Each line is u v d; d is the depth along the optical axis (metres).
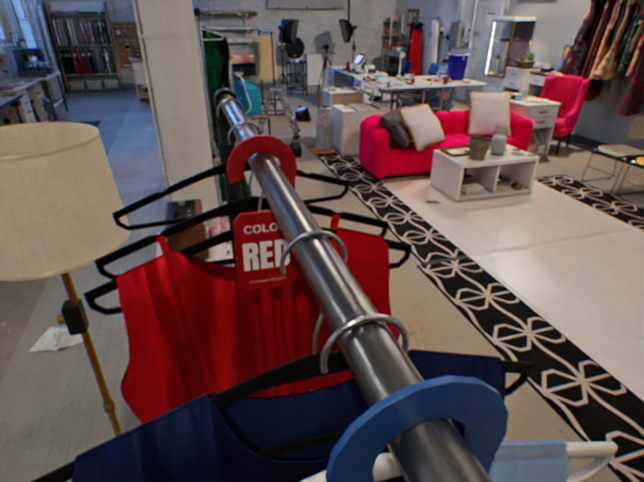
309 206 0.624
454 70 6.448
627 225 4.238
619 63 6.239
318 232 0.271
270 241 0.484
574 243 3.913
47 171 0.938
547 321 2.918
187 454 0.311
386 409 0.139
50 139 1.197
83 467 0.299
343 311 0.206
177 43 1.897
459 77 6.487
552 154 6.388
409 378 0.166
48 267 1.001
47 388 2.399
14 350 2.669
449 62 6.456
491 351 2.665
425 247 3.837
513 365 0.393
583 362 2.576
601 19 6.242
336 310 0.210
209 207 2.299
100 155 1.065
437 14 10.910
